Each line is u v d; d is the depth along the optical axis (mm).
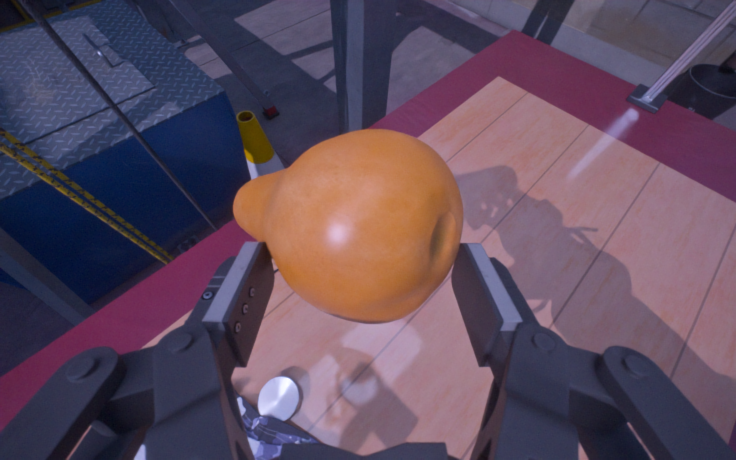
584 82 647
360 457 54
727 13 478
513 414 54
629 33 1673
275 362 355
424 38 2012
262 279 104
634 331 384
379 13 582
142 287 398
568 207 478
